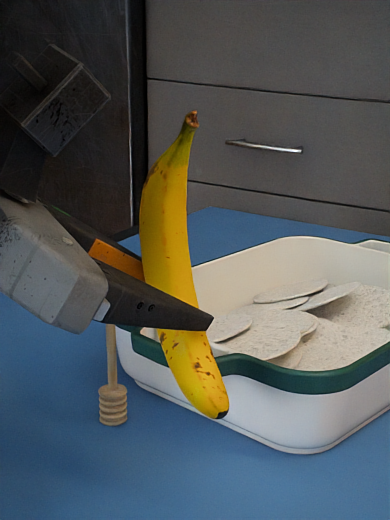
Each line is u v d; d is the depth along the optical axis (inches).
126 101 66.51
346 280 31.58
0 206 15.41
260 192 65.70
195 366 19.01
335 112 60.57
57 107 15.18
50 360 27.01
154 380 24.15
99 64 66.61
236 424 22.52
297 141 62.69
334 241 31.70
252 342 24.06
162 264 19.15
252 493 20.28
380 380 22.53
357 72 58.90
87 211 72.03
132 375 24.87
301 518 19.42
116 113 67.33
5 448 21.87
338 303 28.50
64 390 25.05
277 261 31.73
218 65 63.83
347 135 60.68
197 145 66.95
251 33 61.75
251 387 21.43
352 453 22.24
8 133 15.60
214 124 65.61
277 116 62.83
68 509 19.44
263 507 19.76
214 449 22.14
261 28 61.26
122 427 23.07
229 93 64.13
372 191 61.12
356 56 58.58
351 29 58.17
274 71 61.82
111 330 22.26
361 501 20.17
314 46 59.79
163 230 18.98
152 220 19.04
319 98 60.81
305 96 61.28
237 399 21.97
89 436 22.56
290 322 25.71
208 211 46.17
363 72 58.70
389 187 60.41
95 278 14.59
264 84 62.52
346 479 21.04
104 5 64.68
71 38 67.08
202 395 18.92
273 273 31.59
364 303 28.82
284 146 61.68
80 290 14.47
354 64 58.82
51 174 72.59
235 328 24.63
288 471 21.27
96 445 22.13
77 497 19.89
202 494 20.16
